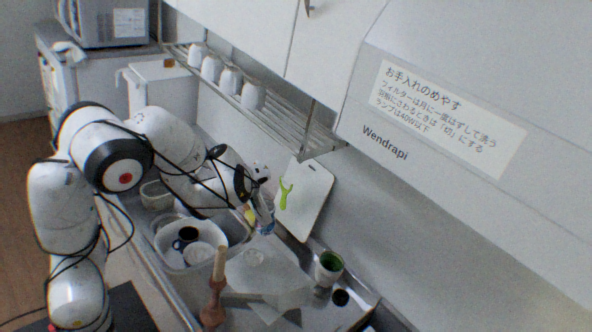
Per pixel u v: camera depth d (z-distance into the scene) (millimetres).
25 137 2844
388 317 1220
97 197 1574
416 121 372
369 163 1139
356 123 429
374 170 1132
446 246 1015
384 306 1212
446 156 360
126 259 1474
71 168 668
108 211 1491
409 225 1088
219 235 1508
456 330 1058
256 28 794
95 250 832
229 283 1216
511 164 316
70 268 778
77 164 660
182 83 1765
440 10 357
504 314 939
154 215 1649
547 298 851
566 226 297
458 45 341
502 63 318
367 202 1185
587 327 803
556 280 312
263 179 1130
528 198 313
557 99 291
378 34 387
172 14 2039
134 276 1449
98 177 624
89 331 881
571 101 286
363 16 595
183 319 1088
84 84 1839
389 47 377
